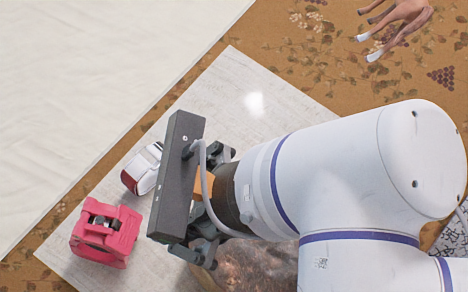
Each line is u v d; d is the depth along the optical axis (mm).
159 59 1228
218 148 913
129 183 1091
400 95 1211
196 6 1271
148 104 1195
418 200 678
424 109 701
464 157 726
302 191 743
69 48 1234
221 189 838
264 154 792
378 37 1254
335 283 688
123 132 1175
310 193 731
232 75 1218
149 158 1158
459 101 1209
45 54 1229
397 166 673
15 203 1125
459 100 1209
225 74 1219
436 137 704
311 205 726
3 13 1260
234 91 1207
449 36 1258
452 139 719
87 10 1264
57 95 1199
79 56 1228
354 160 700
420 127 692
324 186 719
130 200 1130
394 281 687
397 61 1236
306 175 738
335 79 1220
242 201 798
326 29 1258
